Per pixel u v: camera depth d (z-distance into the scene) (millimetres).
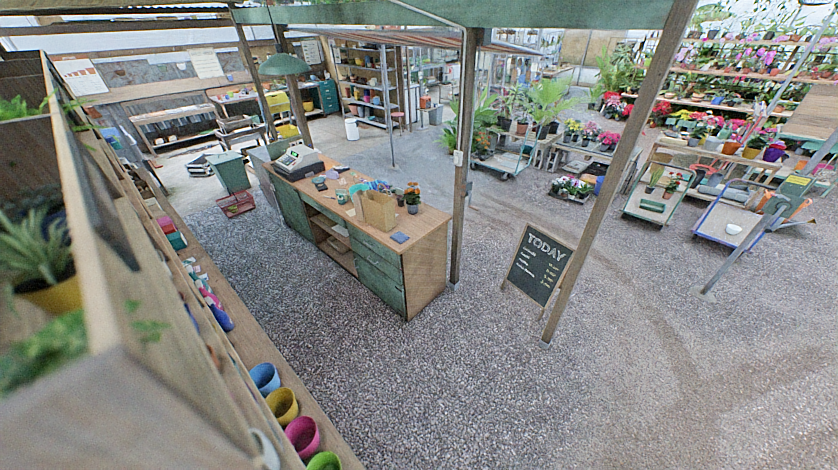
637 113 1325
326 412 2130
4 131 784
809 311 2759
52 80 1293
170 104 6278
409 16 1902
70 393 218
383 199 2350
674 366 2360
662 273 3179
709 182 4093
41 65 2051
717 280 2800
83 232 372
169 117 5918
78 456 239
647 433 1993
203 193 4779
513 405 2144
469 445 1953
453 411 2123
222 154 4543
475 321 2733
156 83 5918
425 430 2027
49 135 842
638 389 2223
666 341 2537
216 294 1873
